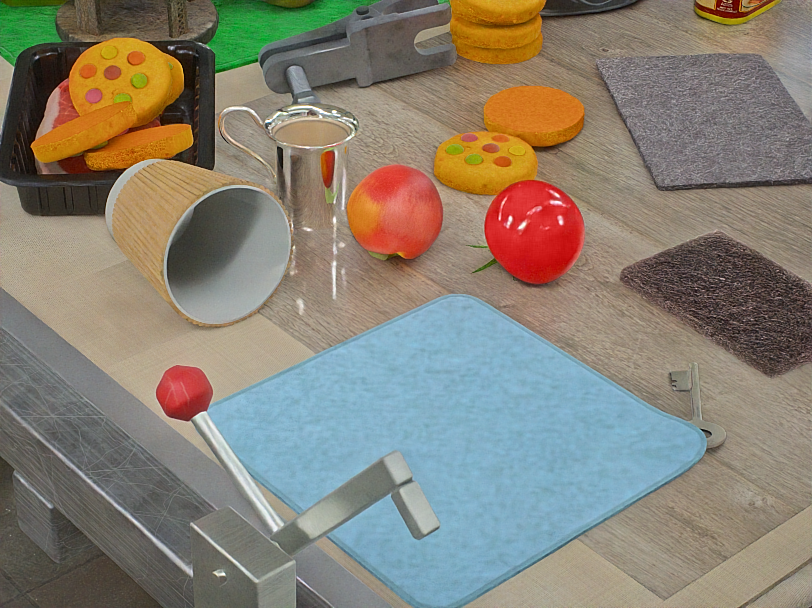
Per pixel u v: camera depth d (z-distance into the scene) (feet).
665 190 4.523
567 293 4.115
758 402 3.773
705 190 4.534
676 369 3.869
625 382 3.824
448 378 3.808
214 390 3.771
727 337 3.922
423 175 4.124
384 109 4.874
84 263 4.183
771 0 5.471
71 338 3.922
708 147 4.683
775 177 4.558
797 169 4.595
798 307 4.029
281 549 2.990
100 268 4.166
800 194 4.527
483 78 5.048
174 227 3.797
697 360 3.899
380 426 3.664
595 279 4.168
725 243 4.278
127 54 4.598
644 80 5.013
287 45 4.965
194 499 3.387
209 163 4.314
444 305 4.046
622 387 3.808
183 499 3.387
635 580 3.299
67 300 4.049
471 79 5.041
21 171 4.417
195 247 4.196
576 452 3.602
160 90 4.548
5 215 4.360
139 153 4.209
